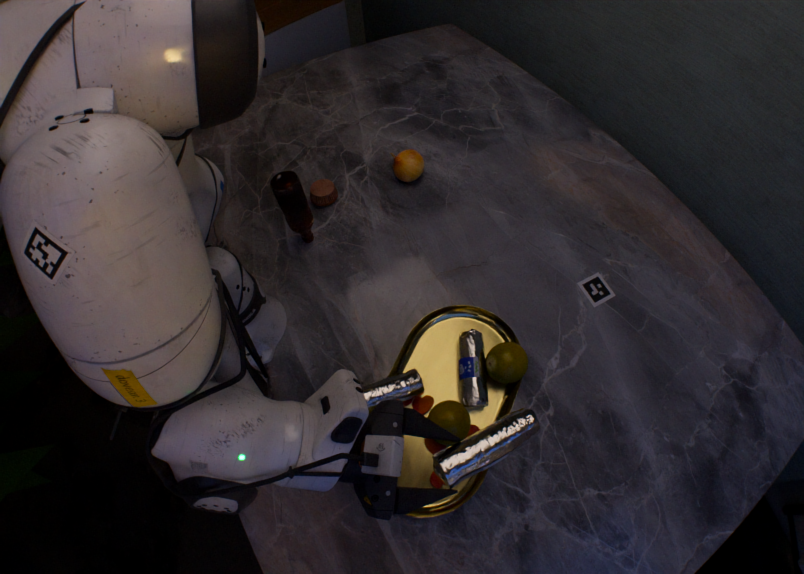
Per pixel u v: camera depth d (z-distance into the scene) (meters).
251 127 1.088
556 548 0.522
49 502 1.196
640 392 0.643
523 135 1.008
